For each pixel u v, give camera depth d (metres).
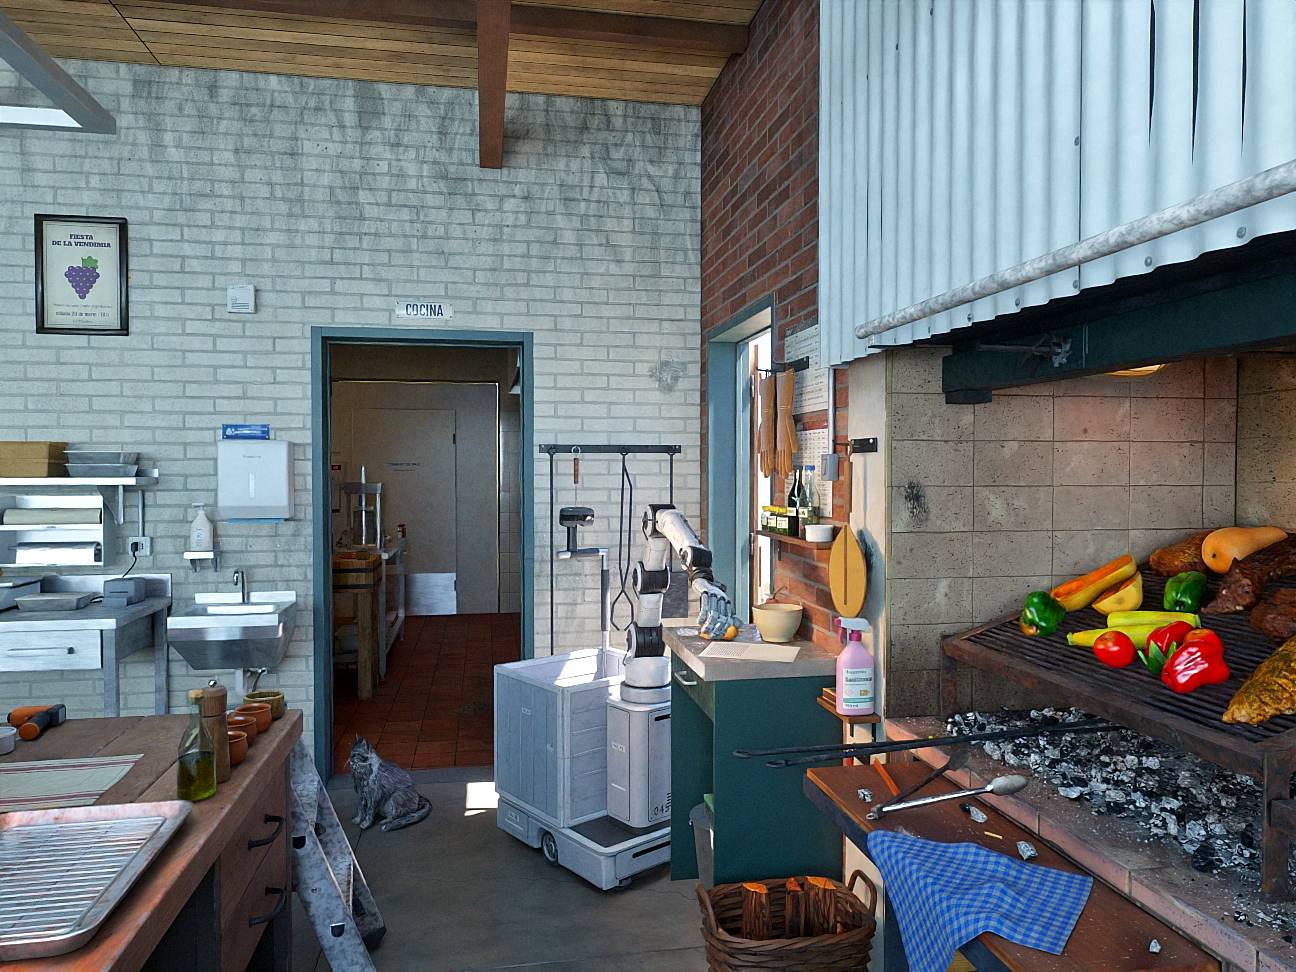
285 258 3.901
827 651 2.670
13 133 3.697
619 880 2.990
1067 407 2.385
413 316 4.001
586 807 3.170
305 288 3.919
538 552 4.129
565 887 3.051
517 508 8.864
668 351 4.221
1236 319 1.409
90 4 3.297
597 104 4.133
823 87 2.484
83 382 3.766
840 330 2.402
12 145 3.699
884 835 1.704
